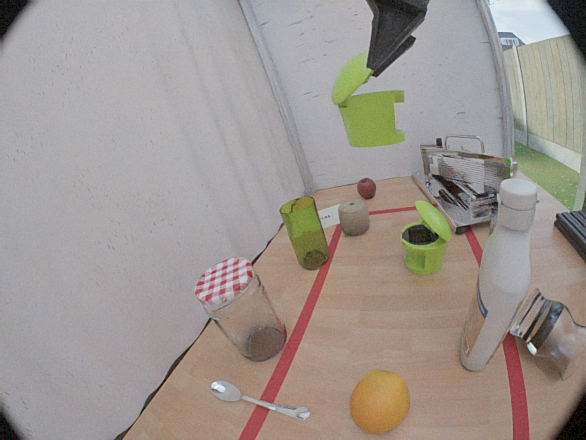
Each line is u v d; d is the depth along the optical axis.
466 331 0.175
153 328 0.307
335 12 0.514
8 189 0.121
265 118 0.689
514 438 0.067
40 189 0.166
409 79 0.558
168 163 0.361
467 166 0.404
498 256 0.120
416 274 0.337
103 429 0.169
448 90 0.514
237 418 0.215
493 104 0.451
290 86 0.728
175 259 0.370
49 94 0.153
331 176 0.864
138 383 0.254
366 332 0.281
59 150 0.185
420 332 0.243
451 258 0.329
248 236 0.569
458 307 0.244
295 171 0.853
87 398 0.165
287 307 0.384
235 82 0.557
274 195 0.705
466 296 0.251
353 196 0.729
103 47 0.215
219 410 0.230
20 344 0.107
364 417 0.144
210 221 0.445
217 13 0.467
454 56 0.442
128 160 0.294
